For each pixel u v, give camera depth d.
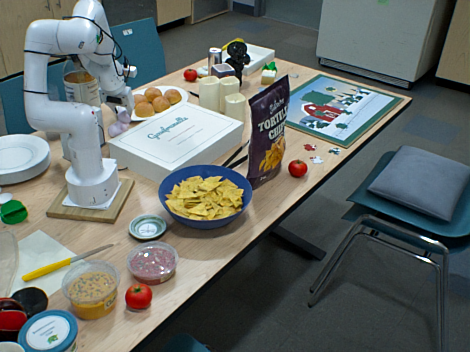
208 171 1.428
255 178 1.442
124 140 1.549
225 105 1.776
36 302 1.065
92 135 1.269
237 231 1.319
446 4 3.627
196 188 1.382
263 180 1.475
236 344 1.899
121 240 1.279
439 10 3.545
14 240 1.268
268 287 2.139
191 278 1.176
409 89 3.844
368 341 1.928
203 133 1.598
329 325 1.984
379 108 1.915
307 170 1.567
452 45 3.638
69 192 1.354
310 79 2.135
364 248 2.358
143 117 1.799
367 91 2.039
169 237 1.293
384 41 3.718
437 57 3.988
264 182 1.491
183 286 1.155
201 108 1.742
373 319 2.015
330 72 4.091
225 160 1.603
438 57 4.013
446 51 3.681
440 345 1.774
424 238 1.647
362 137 1.747
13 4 3.446
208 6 5.082
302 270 2.228
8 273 1.174
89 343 1.023
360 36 3.816
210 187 1.374
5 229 1.304
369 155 3.044
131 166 1.530
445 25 3.818
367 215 1.735
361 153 3.061
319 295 2.110
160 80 2.102
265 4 5.280
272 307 2.050
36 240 1.271
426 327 1.992
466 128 3.354
